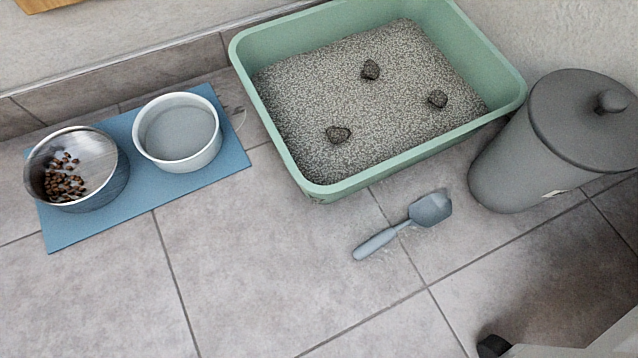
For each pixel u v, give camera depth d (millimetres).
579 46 478
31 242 519
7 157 573
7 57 482
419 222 547
